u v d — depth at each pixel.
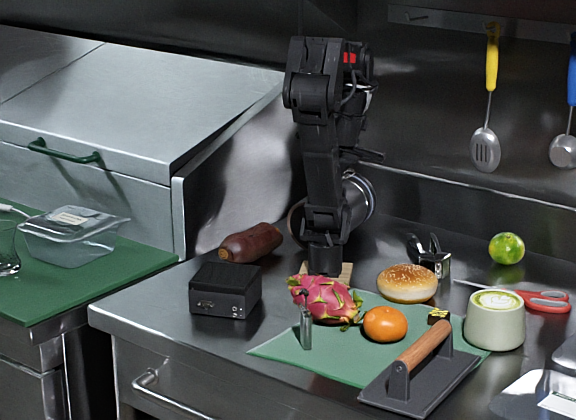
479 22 1.999
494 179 2.082
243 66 2.323
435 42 2.076
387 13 2.127
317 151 1.790
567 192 1.990
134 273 1.970
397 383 1.510
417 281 1.808
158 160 2.032
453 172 2.138
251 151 2.138
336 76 1.704
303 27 2.272
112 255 2.052
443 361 1.622
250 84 2.240
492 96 2.032
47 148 2.177
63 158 2.143
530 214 2.010
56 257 2.047
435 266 1.914
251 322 1.774
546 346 1.678
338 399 1.538
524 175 2.038
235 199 2.135
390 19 2.122
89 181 2.180
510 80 1.998
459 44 2.044
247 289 1.779
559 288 1.879
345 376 1.597
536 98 1.974
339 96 1.736
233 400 1.684
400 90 2.161
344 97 1.959
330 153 1.788
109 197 2.154
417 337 1.712
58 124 2.247
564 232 1.976
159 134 2.123
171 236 2.068
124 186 2.113
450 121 2.107
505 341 1.647
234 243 1.958
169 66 2.396
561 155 1.909
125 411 1.913
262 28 2.345
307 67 1.746
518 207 2.022
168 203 2.045
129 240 2.123
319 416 1.557
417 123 2.159
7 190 2.375
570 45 1.861
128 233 2.149
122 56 2.495
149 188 2.067
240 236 1.972
